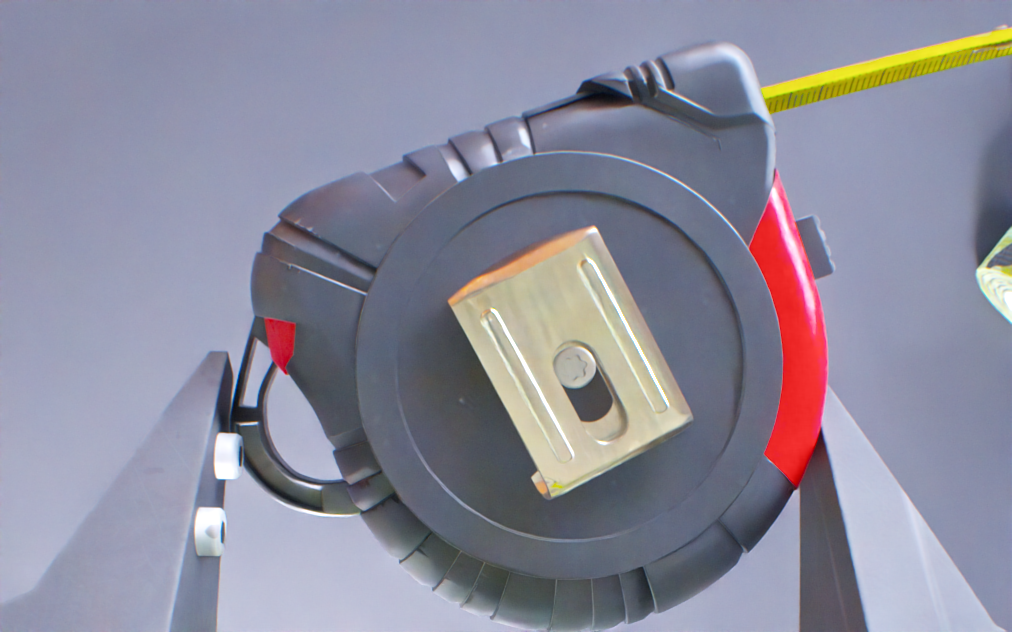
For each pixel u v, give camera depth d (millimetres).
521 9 341
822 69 366
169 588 135
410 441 151
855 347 404
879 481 158
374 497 155
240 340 361
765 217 151
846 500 155
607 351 148
